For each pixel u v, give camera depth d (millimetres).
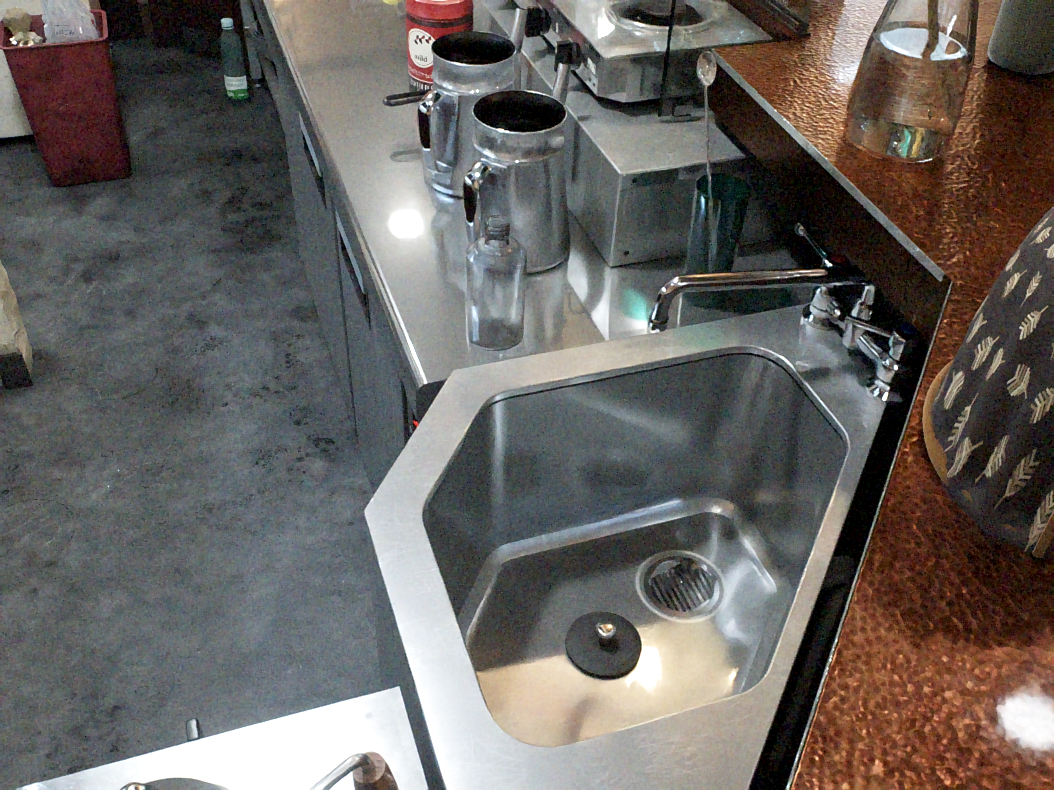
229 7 3494
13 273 2615
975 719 574
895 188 1021
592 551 1258
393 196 1420
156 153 3106
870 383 1111
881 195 1010
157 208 2872
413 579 900
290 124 2120
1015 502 666
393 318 1217
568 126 1351
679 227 1300
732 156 1259
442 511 1027
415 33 1585
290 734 806
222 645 1801
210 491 2075
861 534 1358
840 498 991
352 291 1660
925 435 740
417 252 1318
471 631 1162
